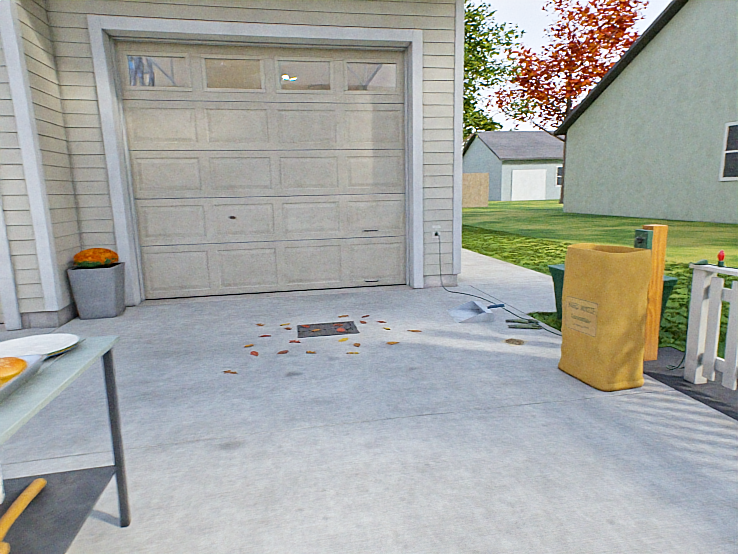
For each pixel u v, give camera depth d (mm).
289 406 2357
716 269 2381
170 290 4830
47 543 1192
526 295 4622
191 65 4522
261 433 2116
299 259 5003
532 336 3362
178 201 4697
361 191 4999
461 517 1544
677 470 1782
